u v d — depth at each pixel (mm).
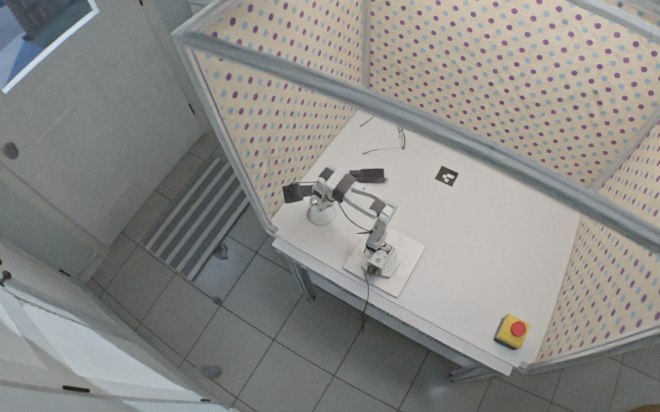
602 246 773
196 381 1584
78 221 1679
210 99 616
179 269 1871
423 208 1087
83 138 1529
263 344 1672
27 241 1413
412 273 989
